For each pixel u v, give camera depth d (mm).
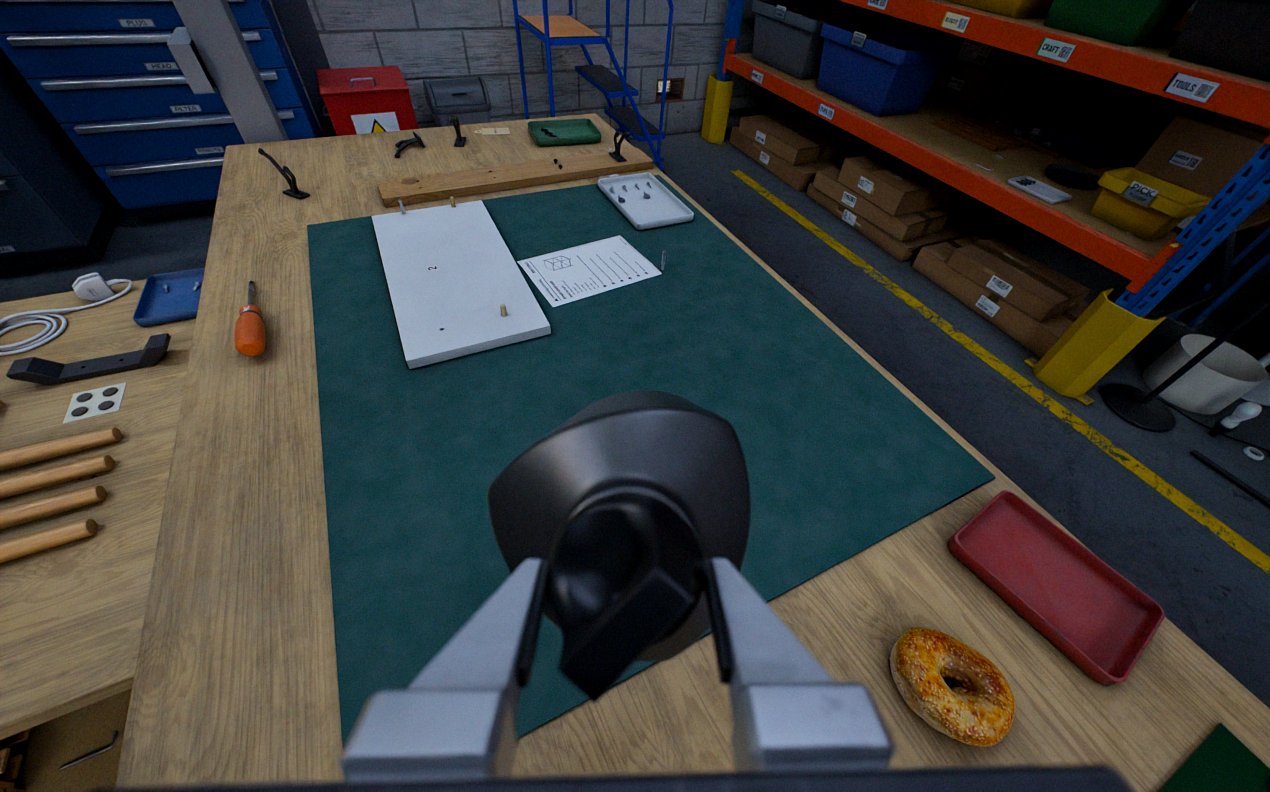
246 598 450
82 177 2169
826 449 614
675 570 88
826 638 462
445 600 457
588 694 84
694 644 450
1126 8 1618
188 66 988
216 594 450
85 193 2154
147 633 425
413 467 553
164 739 376
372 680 409
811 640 460
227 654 418
